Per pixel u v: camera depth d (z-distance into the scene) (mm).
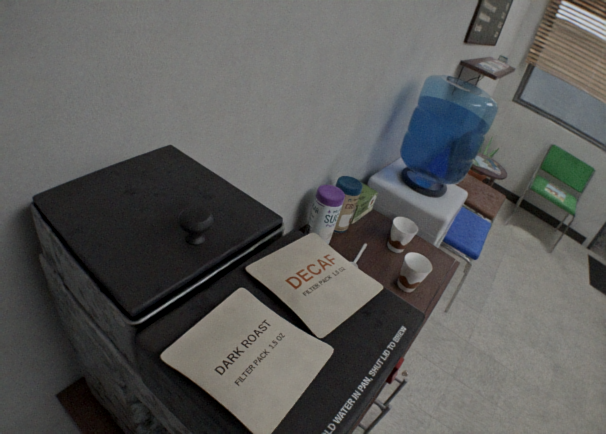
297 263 369
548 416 1775
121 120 470
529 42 2998
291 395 266
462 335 2157
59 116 392
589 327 2431
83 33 360
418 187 1327
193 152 621
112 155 488
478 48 1931
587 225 3304
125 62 427
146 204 393
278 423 247
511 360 2064
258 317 309
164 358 266
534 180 3162
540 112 3254
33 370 546
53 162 417
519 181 3609
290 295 338
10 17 285
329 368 299
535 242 3211
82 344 454
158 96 499
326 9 687
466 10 1402
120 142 488
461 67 1815
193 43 495
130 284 308
